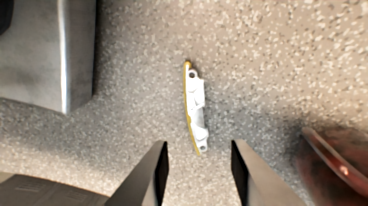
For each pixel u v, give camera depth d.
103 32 0.200
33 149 0.281
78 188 1.521
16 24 0.158
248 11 0.175
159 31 0.192
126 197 0.077
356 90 0.191
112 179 0.285
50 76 0.172
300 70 0.189
